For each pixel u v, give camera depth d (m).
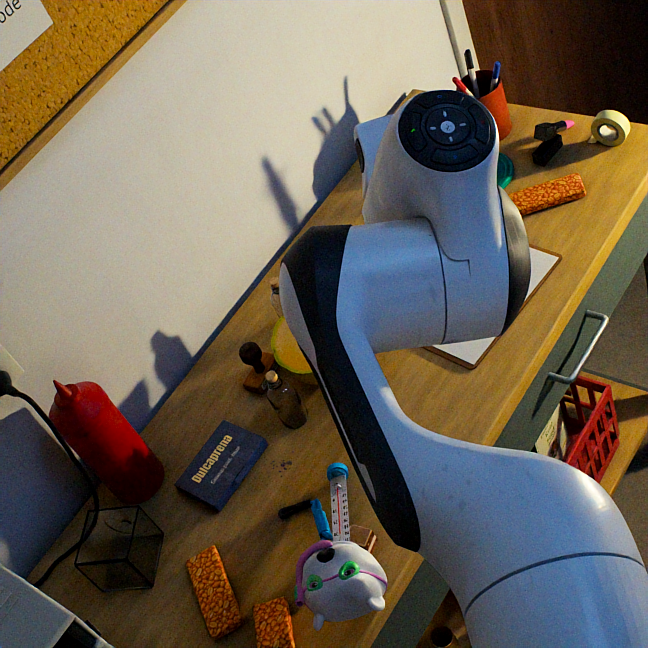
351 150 1.729
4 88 1.159
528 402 1.392
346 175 1.703
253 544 1.294
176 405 1.495
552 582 0.542
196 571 1.279
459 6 1.848
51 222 1.280
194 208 1.472
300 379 1.369
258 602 1.238
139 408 1.492
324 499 1.301
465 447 0.614
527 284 0.736
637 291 2.432
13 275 1.256
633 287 2.444
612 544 0.561
